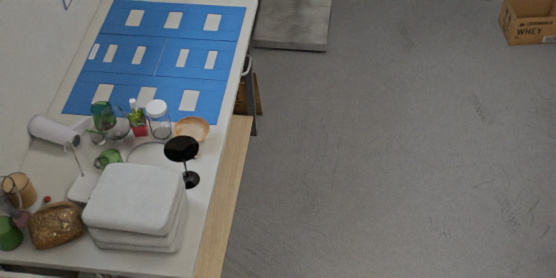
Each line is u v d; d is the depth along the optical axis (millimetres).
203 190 2211
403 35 3994
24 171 2288
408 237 3059
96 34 2761
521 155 3358
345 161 3366
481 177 3274
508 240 3032
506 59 3828
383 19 4099
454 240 3041
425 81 3729
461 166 3323
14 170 2275
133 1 2894
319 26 3949
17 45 2229
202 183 2230
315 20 3987
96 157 2302
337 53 3906
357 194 3228
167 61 2630
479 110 3571
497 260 2966
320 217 3146
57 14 2510
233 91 2515
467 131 3475
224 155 3211
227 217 2972
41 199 2207
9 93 2201
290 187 3269
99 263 2039
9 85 2197
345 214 3153
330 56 3890
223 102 2478
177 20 2806
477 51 3881
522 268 2936
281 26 3960
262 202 3214
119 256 2053
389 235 3069
